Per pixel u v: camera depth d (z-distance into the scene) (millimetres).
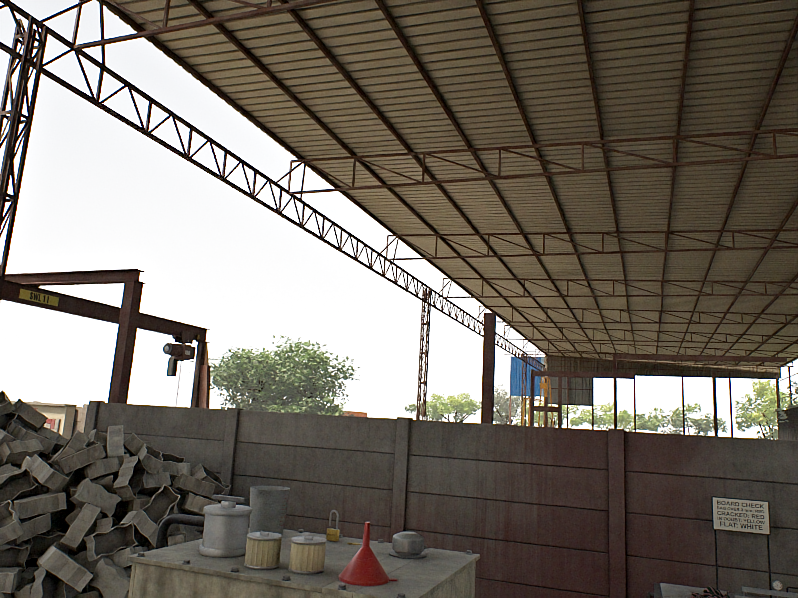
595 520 5164
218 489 5141
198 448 6609
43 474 4217
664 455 5084
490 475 5522
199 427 6654
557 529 5250
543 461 5392
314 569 1507
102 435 4923
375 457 5918
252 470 6337
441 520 5594
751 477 4847
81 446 4683
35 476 4247
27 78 8323
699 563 4854
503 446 5532
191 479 4846
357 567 1450
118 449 4757
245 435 6445
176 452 6693
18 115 7957
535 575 5236
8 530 3763
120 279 8238
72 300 9473
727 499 4773
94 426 7107
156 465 4671
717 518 4771
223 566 1527
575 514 5225
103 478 4435
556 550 5218
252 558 1527
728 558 4792
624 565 4993
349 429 6065
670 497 5011
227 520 1643
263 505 1937
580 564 5135
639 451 5153
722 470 4923
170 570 1541
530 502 5364
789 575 4645
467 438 5654
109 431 4841
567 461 5325
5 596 3597
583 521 5193
